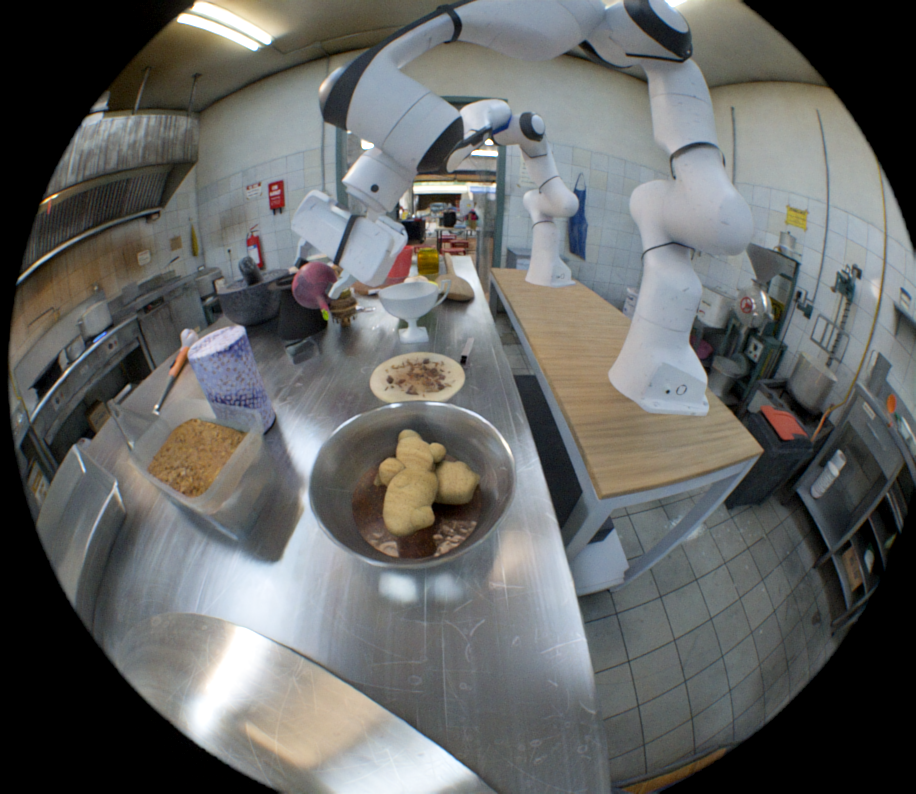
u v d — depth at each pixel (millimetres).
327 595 149
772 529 722
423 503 178
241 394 243
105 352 778
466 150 579
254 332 532
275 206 2109
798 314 1051
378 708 78
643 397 438
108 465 160
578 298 961
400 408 256
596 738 53
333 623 131
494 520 169
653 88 215
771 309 1092
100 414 769
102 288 821
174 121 672
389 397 300
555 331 695
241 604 120
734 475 362
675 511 978
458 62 1537
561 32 150
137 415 239
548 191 871
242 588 132
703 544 804
